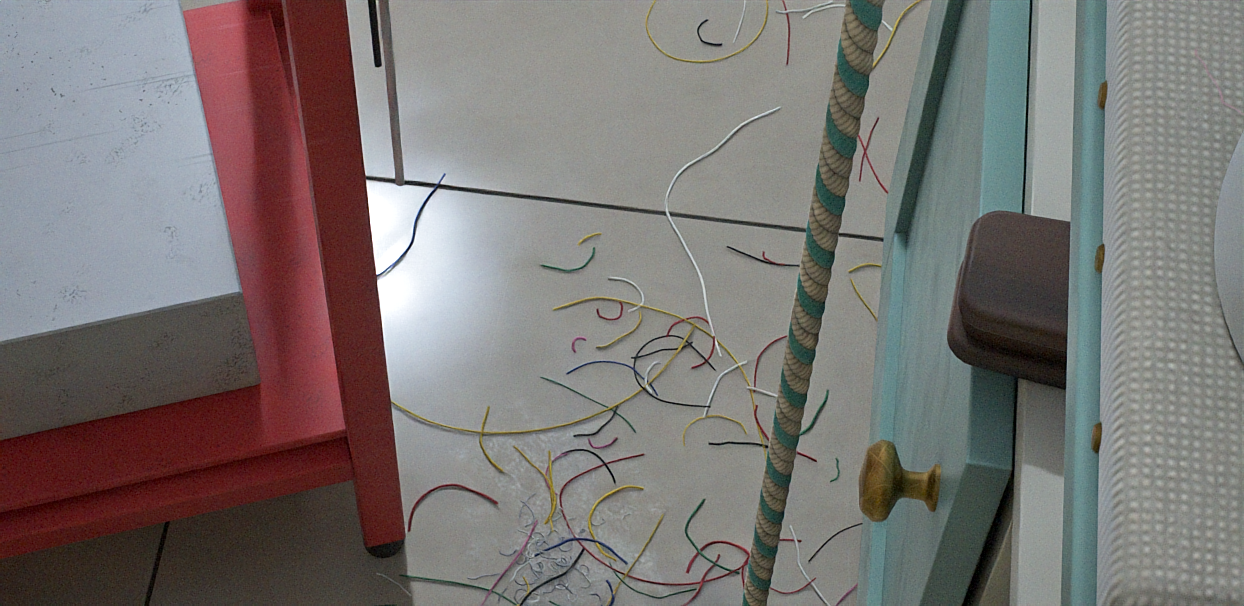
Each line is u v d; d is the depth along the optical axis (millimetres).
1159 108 575
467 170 1599
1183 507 518
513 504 1468
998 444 890
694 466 1485
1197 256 553
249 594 1430
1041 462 864
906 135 1389
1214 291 548
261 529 1454
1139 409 532
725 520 1466
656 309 1543
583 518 1464
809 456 1489
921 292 1253
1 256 1257
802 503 1474
